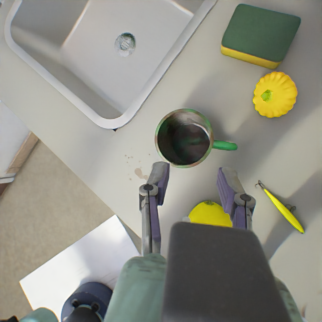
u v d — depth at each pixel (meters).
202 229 0.051
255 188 0.330
